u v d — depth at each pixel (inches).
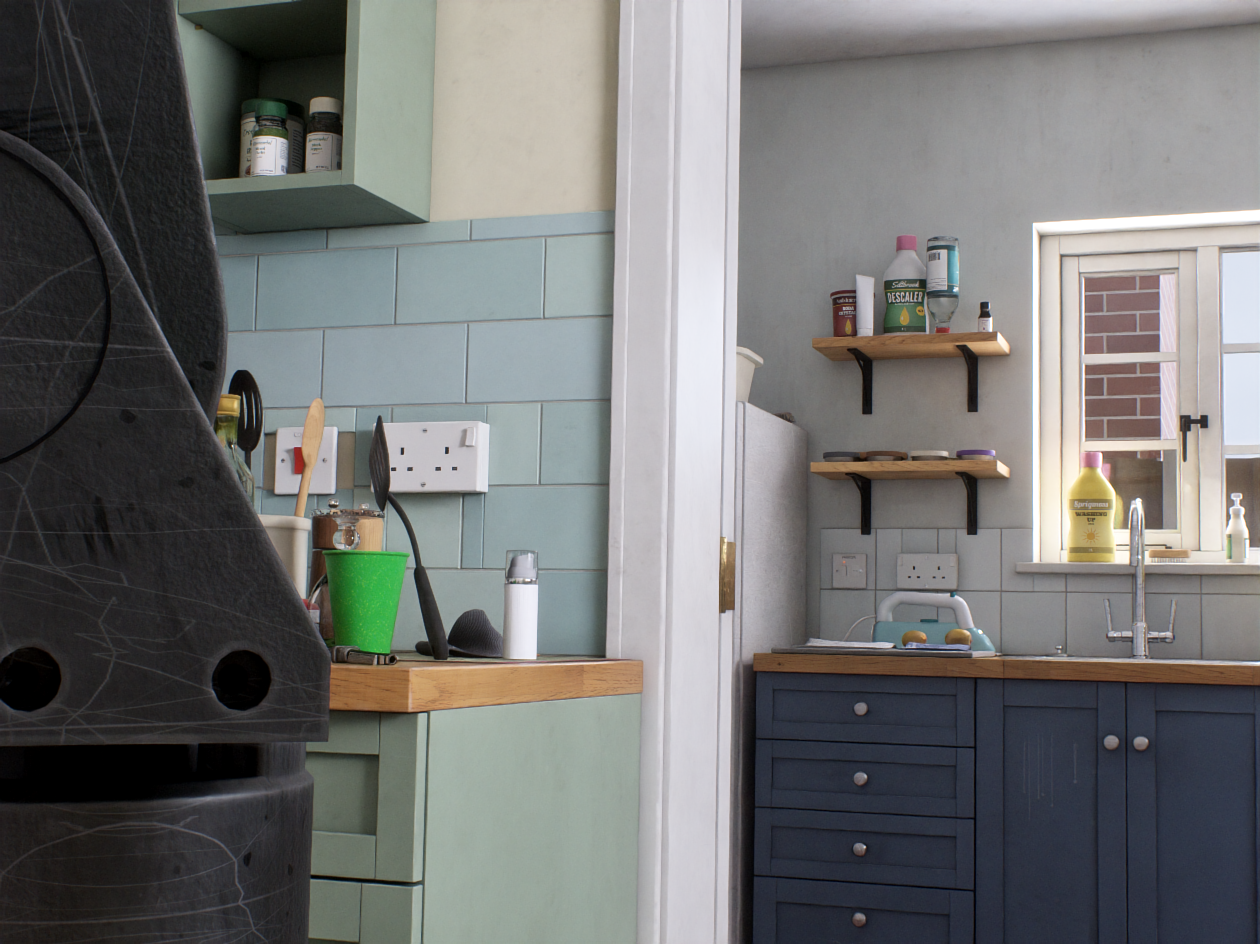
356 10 80.63
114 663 6.49
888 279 168.47
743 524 151.12
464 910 62.10
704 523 85.91
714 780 87.01
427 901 59.32
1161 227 169.26
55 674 6.48
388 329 87.20
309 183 80.61
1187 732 137.65
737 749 148.18
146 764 7.54
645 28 83.59
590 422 83.13
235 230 89.79
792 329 175.67
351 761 60.04
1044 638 164.48
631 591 81.19
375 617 66.18
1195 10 160.40
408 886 58.61
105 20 7.02
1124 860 138.04
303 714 6.83
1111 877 138.24
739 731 149.51
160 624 6.58
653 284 82.24
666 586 81.30
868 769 145.76
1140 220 166.61
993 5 160.19
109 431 6.54
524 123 85.94
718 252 88.73
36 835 6.76
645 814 79.96
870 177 174.43
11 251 6.42
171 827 7.02
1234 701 136.42
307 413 82.75
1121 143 166.52
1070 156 168.01
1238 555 159.60
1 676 6.41
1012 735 142.11
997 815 141.61
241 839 7.29
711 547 86.98
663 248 82.24
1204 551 165.88
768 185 177.93
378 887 58.91
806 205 176.38
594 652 81.99
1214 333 167.37
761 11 162.98
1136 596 158.14
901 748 144.70
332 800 60.14
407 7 85.09
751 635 152.75
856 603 170.75
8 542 6.34
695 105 85.29
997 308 169.00
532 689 68.17
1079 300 173.45
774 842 147.84
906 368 171.43
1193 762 137.30
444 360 86.01
